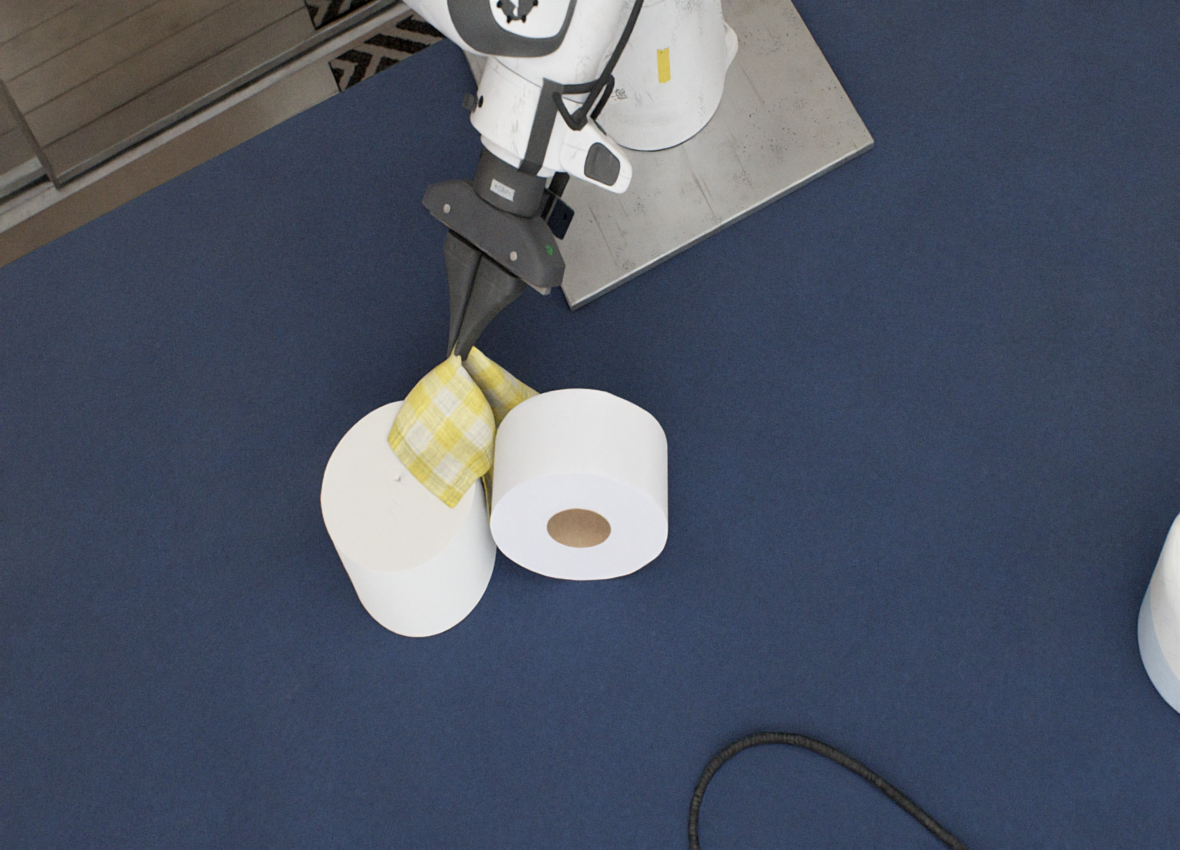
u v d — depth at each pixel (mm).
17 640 1248
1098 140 1313
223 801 1152
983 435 1196
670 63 1316
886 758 1086
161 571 1258
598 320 1307
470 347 1141
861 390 1233
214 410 1327
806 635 1140
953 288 1265
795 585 1161
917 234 1297
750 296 1294
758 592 1163
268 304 1374
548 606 1186
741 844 1074
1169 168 1288
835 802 1077
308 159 1450
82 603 1255
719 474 1217
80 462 1324
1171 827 1032
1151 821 1036
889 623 1134
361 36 2583
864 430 1215
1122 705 1077
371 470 1155
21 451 1340
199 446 1311
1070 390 1203
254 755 1166
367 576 1127
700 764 1106
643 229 1334
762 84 1391
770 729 1110
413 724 1157
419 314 1341
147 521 1283
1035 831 1046
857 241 1303
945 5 1414
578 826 1099
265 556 1248
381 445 1164
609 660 1156
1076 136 1319
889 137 1351
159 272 1413
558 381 1284
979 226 1290
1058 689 1090
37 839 1162
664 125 1358
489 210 1089
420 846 1110
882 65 1392
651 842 1085
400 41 2554
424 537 1120
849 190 1330
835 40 1415
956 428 1203
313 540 1248
